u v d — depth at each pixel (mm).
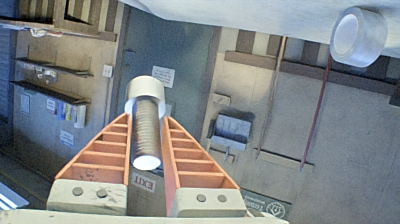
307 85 1947
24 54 3284
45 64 2900
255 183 2200
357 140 1835
